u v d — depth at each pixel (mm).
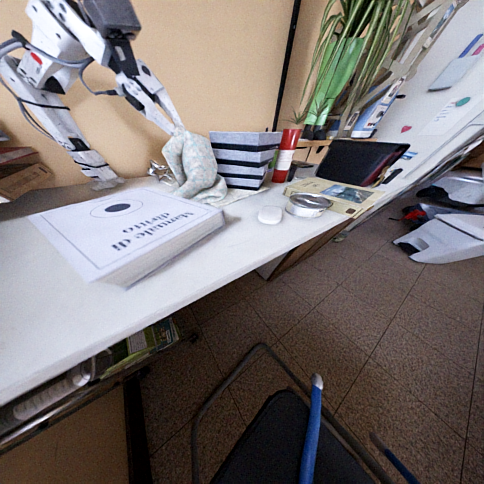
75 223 172
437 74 549
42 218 180
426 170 701
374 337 641
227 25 328
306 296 794
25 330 114
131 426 409
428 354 594
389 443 423
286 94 518
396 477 382
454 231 817
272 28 369
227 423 448
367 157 350
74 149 291
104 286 146
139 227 167
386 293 816
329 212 286
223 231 228
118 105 335
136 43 286
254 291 814
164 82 345
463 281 889
